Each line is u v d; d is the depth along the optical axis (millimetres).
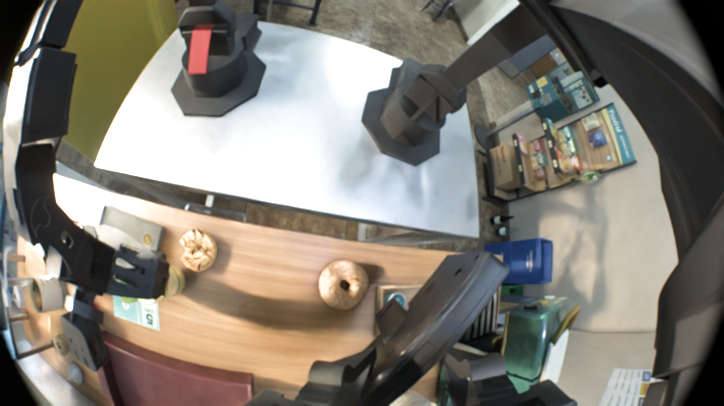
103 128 529
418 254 441
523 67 2709
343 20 1795
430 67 315
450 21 2784
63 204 159
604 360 400
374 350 150
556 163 1166
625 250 705
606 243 876
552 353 202
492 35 169
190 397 211
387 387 120
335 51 463
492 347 333
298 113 394
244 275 318
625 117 693
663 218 411
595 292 872
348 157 413
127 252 131
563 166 1193
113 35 239
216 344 270
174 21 593
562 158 1199
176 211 292
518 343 248
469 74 257
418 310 180
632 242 656
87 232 78
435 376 396
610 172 885
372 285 393
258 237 340
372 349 148
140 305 226
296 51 424
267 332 309
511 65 2776
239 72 320
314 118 404
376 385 122
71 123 320
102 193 224
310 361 321
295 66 414
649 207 539
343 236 512
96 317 70
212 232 312
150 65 281
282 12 1555
